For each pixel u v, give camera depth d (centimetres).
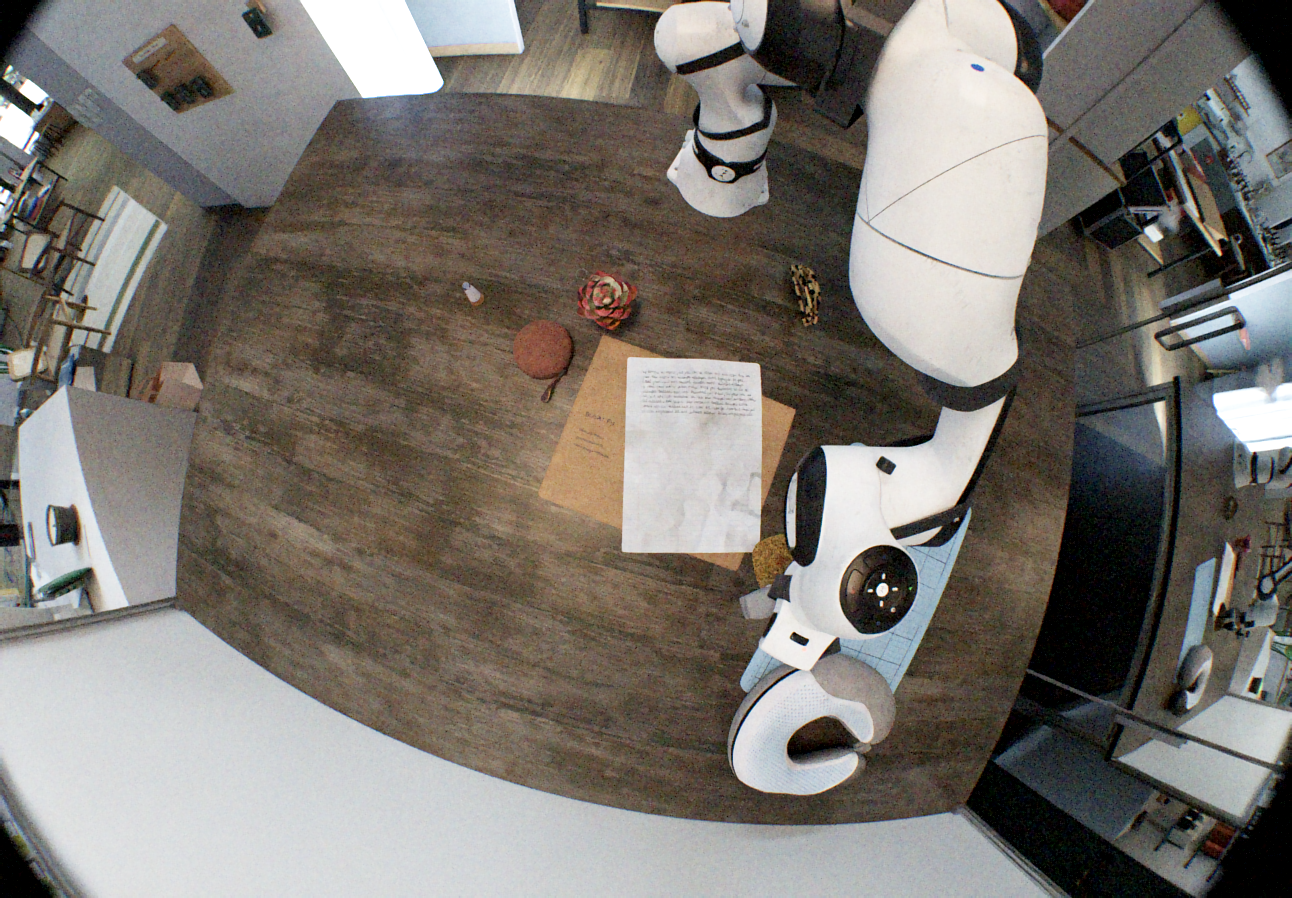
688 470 68.8
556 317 71.8
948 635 66.6
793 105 169.7
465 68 172.7
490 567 68.2
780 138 167.4
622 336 71.4
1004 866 38.4
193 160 114.8
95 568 56.9
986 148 13.3
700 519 68.4
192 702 44.1
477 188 74.2
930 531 35.4
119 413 83.6
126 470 77.4
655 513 68.0
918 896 37.8
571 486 68.9
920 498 34.7
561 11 177.2
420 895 32.6
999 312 18.9
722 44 37.7
